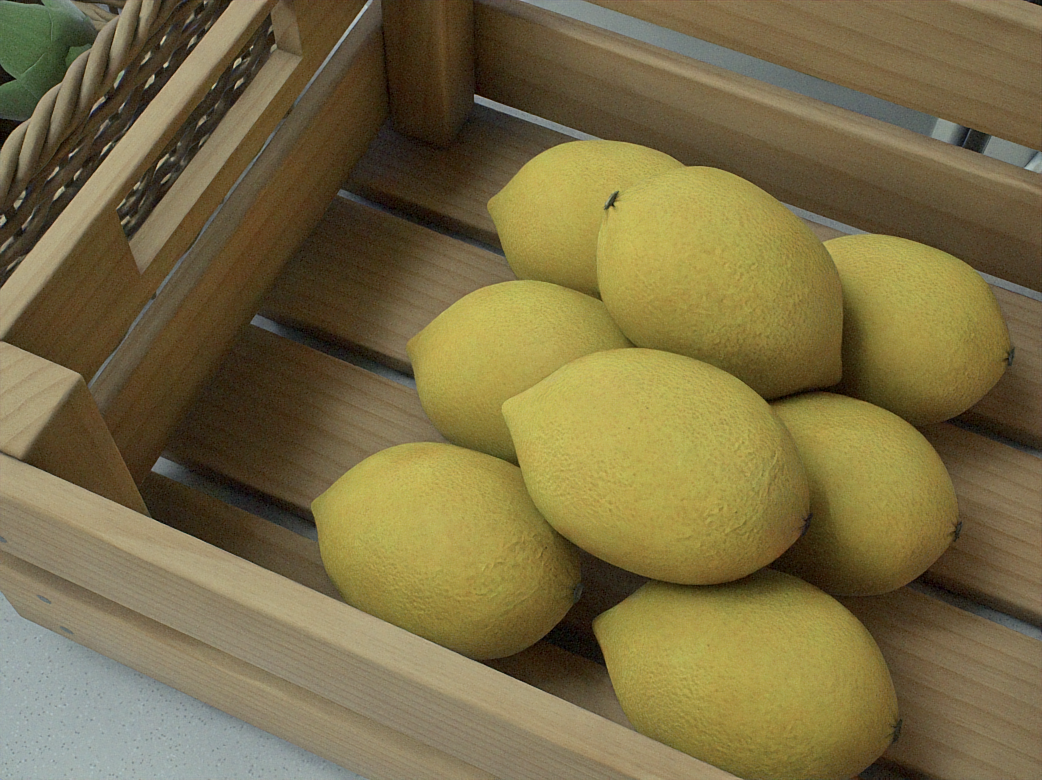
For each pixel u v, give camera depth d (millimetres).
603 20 1127
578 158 419
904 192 443
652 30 1093
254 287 432
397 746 324
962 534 413
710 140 462
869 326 392
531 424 343
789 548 368
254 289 433
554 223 413
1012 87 391
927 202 442
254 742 387
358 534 358
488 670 272
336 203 475
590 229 409
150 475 417
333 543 365
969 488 422
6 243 361
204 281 397
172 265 375
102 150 390
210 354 420
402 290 456
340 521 364
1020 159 1418
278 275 447
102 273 342
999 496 420
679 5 419
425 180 481
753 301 355
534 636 360
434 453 368
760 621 338
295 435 426
